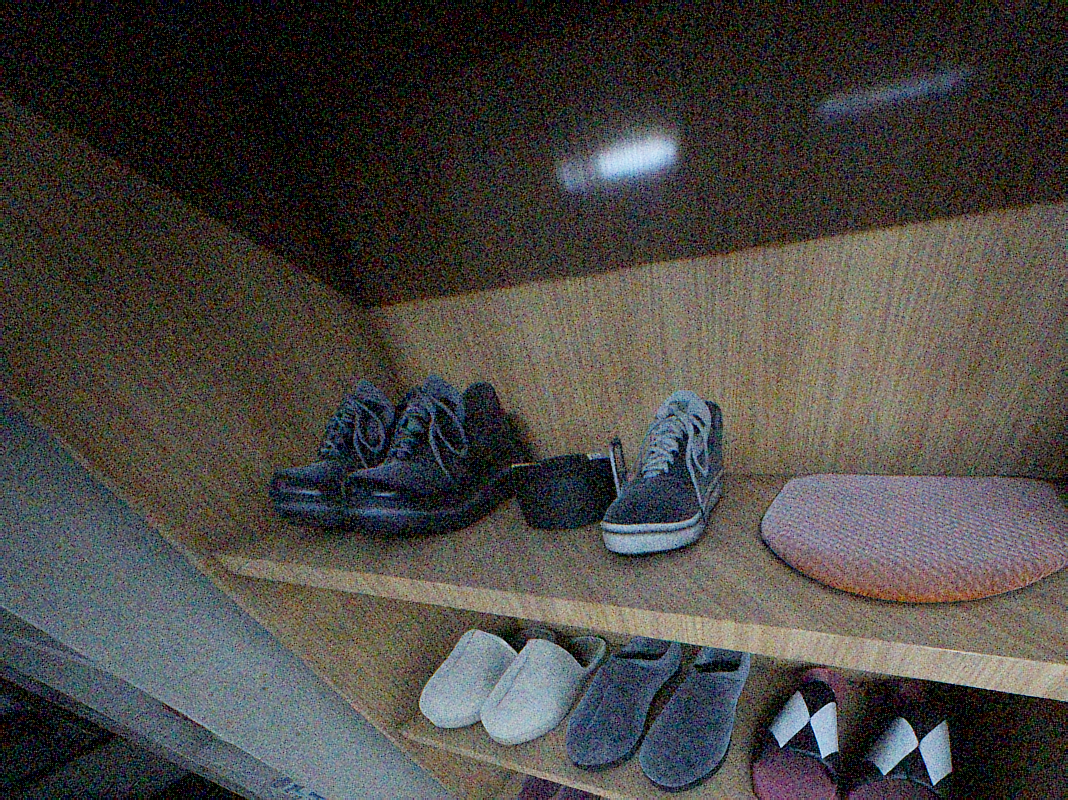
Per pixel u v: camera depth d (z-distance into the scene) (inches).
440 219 12.07
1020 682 6.45
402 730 20.02
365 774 20.87
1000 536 8.44
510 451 14.22
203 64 10.35
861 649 7.02
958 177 8.60
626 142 9.77
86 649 11.98
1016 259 9.13
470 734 19.45
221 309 11.65
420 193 11.78
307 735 17.94
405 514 11.17
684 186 9.98
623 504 8.67
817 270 10.27
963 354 10.51
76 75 8.94
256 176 11.60
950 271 9.57
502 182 11.03
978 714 15.90
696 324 11.88
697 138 9.37
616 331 12.66
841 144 8.78
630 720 16.94
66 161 9.09
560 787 28.45
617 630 8.83
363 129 11.18
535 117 9.97
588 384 14.08
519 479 10.98
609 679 17.16
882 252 9.70
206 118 10.60
